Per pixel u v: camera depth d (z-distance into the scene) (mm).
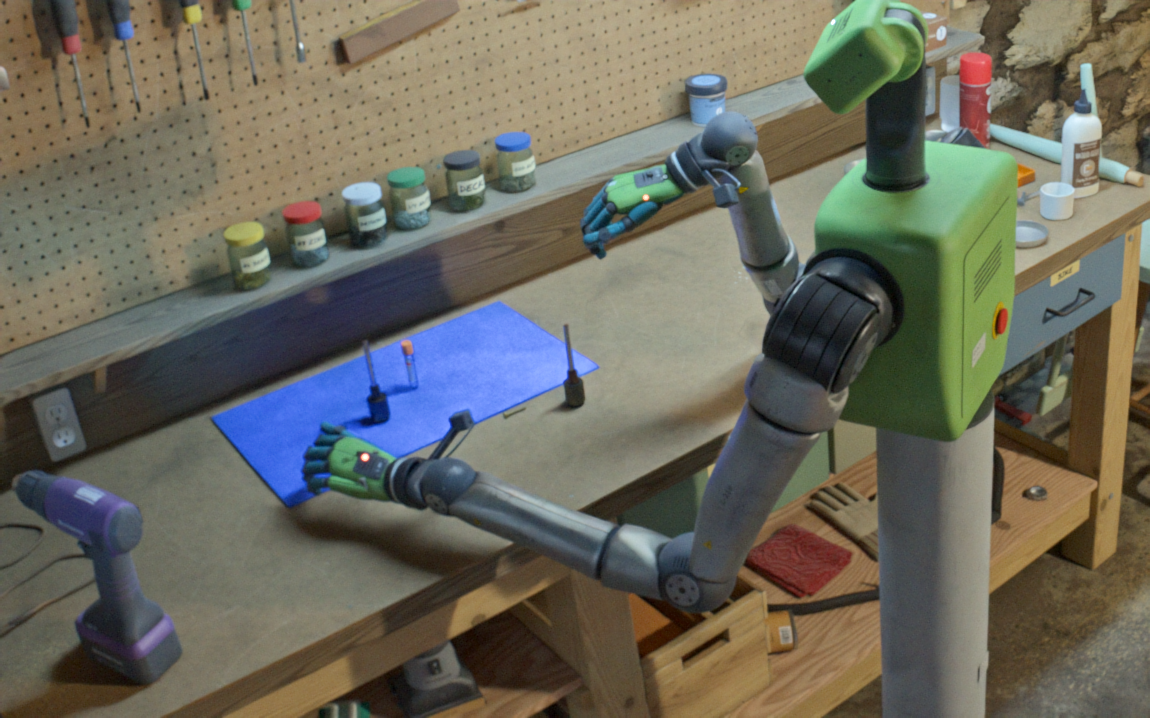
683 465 1835
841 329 1416
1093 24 3545
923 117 1592
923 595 1751
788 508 2747
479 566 1600
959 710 1839
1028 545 2724
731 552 1500
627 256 2375
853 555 2610
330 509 1668
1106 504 2892
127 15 1628
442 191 2121
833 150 2803
